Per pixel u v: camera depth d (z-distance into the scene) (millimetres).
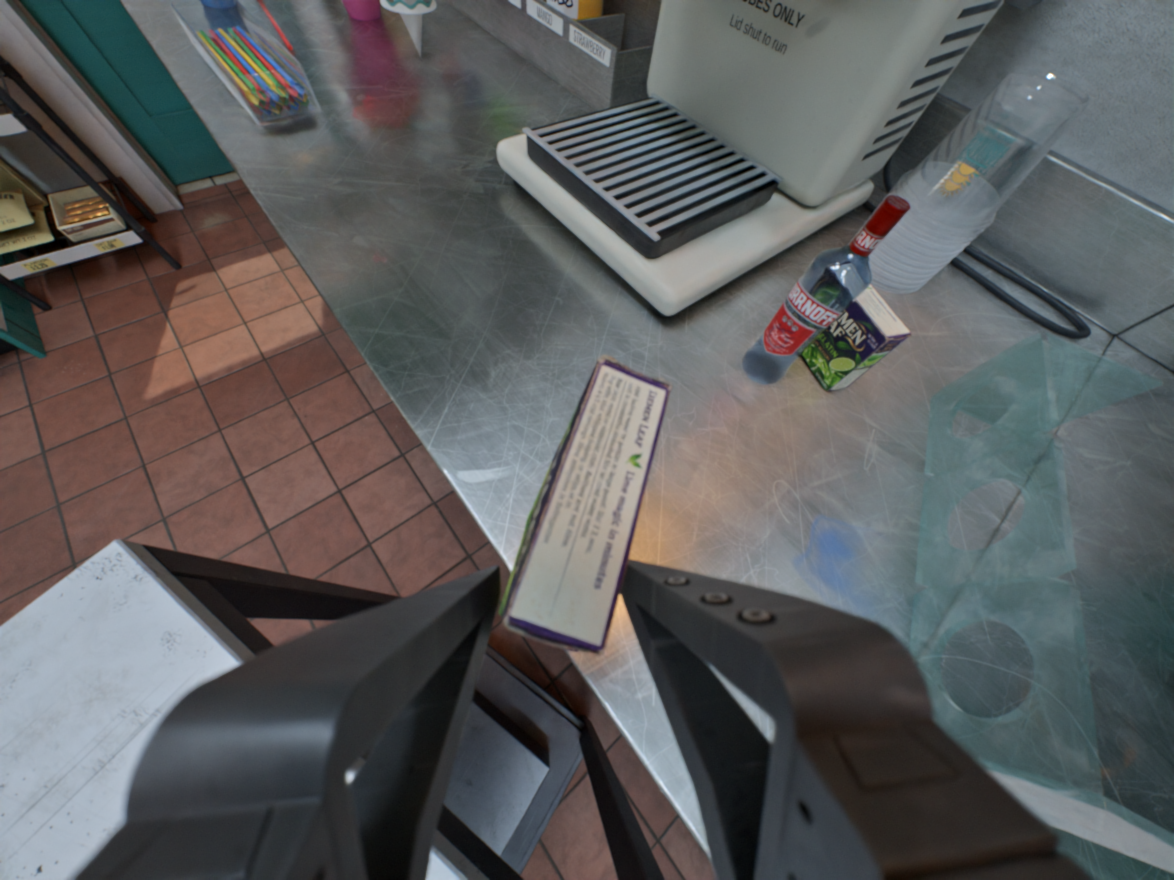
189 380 1248
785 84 351
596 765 607
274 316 1403
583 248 399
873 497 301
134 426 1158
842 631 52
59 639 200
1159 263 384
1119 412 376
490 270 369
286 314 1412
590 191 343
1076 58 376
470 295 352
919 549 285
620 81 500
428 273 359
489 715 732
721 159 416
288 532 1071
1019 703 243
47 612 205
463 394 302
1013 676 250
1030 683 249
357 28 577
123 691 194
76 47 1271
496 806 671
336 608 436
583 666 226
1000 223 455
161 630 207
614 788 511
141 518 1044
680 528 272
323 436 1213
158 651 203
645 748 211
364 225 379
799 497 293
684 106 435
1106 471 340
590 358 333
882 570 274
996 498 313
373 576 1044
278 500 1108
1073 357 407
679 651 90
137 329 1315
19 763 177
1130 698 252
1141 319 412
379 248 367
